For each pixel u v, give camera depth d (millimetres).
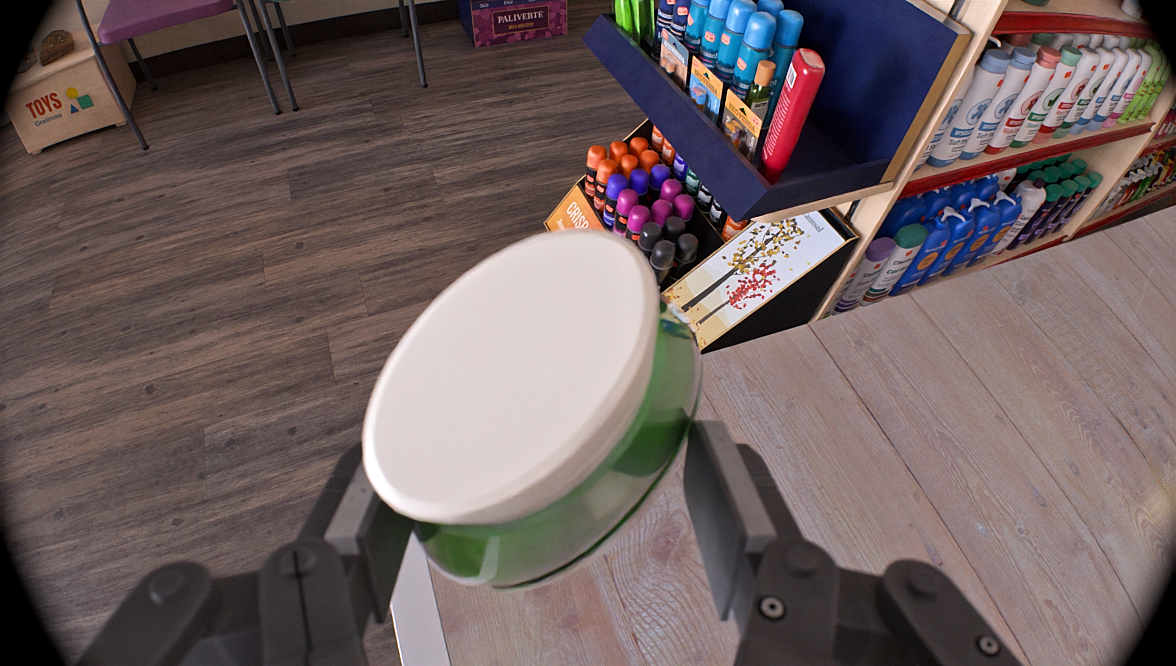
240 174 1749
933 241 1284
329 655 61
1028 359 516
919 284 1468
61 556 989
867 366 496
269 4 2107
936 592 76
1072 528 409
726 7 884
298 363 1334
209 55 2142
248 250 1548
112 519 1057
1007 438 459
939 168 1005
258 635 74
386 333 1408
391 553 101
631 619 357
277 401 1267
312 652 62
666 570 378
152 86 2029
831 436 450
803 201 862
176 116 1939
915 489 425
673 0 1010
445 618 349
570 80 2222
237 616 74
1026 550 397
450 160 1853
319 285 1488
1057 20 770
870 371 493
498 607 356
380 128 1941
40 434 1146
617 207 1283
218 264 1508
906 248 1245
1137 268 622
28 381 1226
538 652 341
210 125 1910
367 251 1576
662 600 366
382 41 2341
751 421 454
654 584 372
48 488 1072
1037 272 596
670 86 962
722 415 455
